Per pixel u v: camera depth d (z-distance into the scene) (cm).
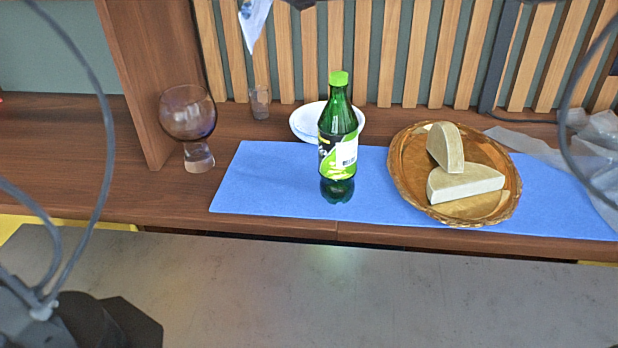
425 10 84.2
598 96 89.7
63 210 74.9
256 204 73.0
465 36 88.8
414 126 88.4
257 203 73.2
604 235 63.8
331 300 55.9
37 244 66.6
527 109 95.3
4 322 35.6
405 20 88.7
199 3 90.2
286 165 81.7
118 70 69.9
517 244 63.8
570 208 68.8
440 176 72.0
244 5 51.9
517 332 51.1
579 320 52.0
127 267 62.0
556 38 85.0
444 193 69.8
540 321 52.2
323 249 63.2
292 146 86.9
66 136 94.8
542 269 58.4
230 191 76.1
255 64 97.0
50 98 110.6
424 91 97.8
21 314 36.3
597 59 85.0
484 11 82.7
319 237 69.3
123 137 93.3
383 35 88.5
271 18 92.7
